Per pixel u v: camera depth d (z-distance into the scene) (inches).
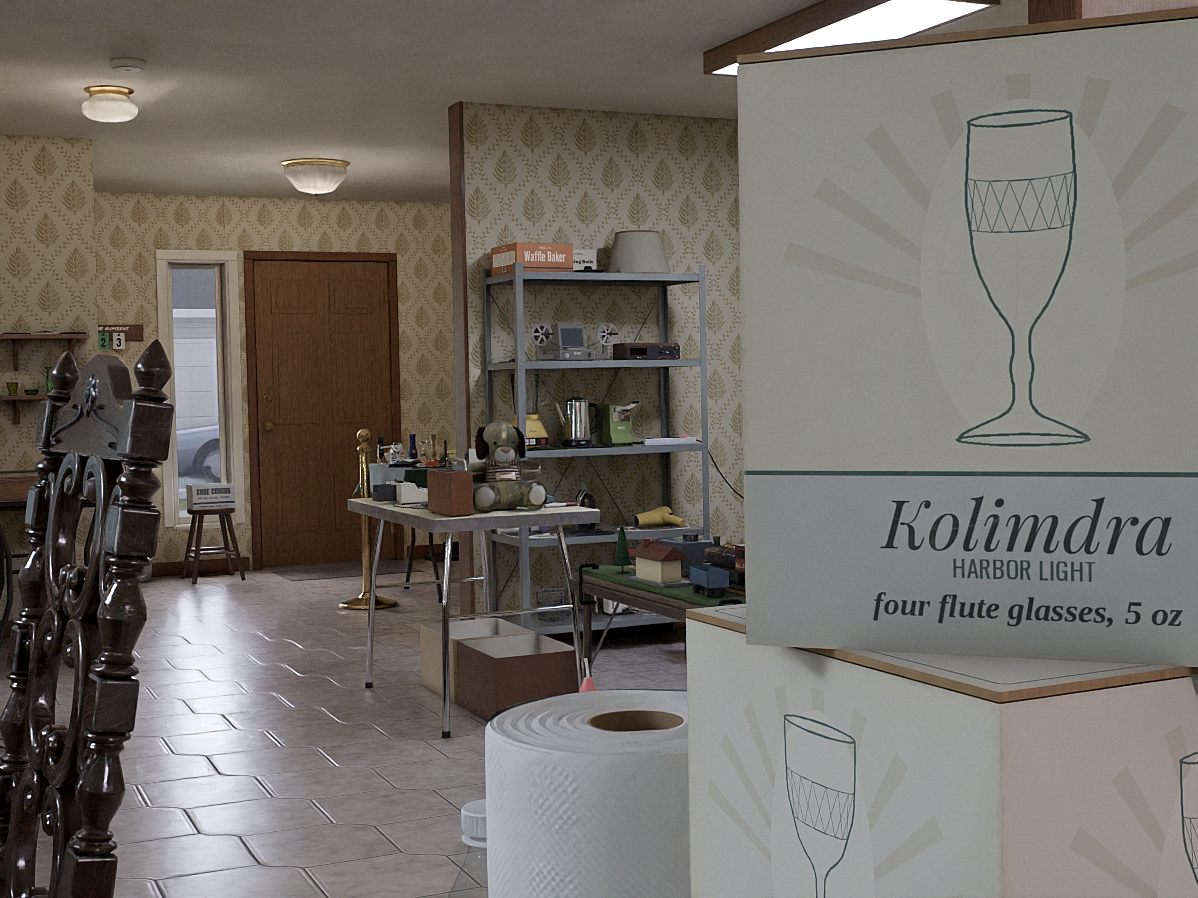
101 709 58.98
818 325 16.89
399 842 151.86
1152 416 15.58
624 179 271.83
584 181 268.49
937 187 16.32
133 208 368.57
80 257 287.73
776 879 18.28
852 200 16.68
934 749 15.41
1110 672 15.32
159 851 150.39
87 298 288.48
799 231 16.92
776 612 17.22
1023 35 15.96
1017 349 16.07
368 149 308.34
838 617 16.94
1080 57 15.69
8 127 273.88
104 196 365.61
